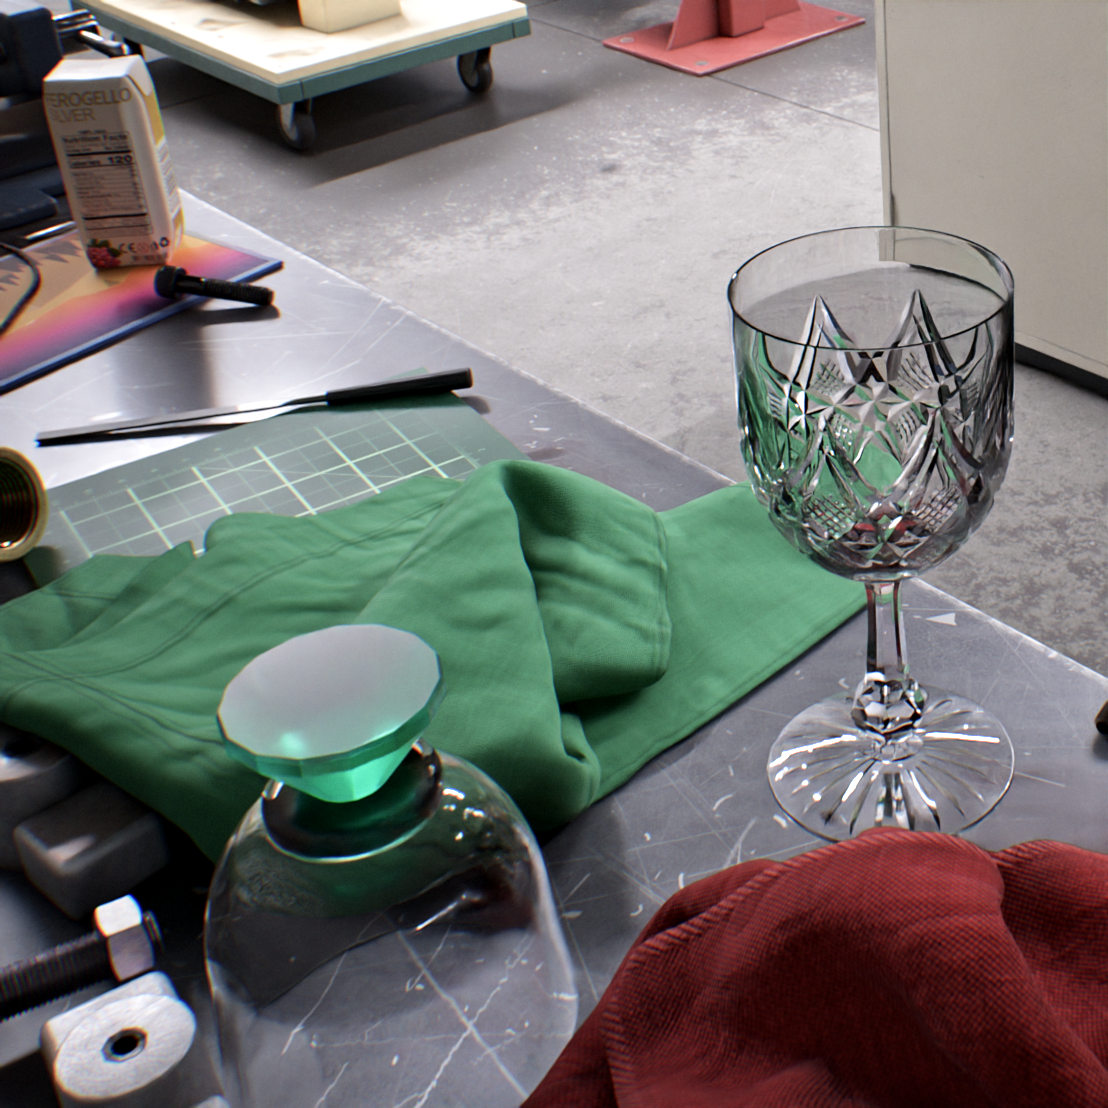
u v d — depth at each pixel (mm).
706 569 638
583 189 3272
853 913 424
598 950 496
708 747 571
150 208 890
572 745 552
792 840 533
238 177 3358
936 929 414
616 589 611
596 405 2547
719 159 3393
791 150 3428
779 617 626
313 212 3199
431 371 804
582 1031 449
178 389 793
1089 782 553
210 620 594
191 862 530
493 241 3070
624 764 561
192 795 506
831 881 434
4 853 526
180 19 3601
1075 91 2340
